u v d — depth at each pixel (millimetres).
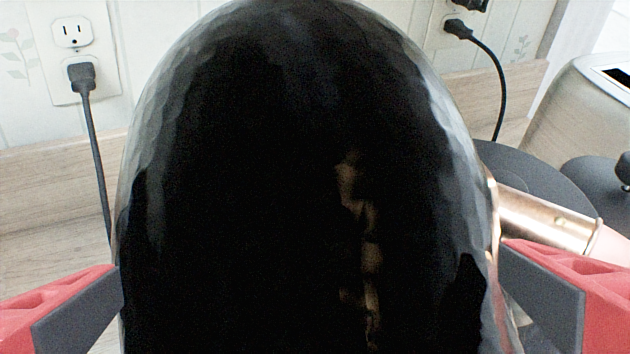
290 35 115
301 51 111
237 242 89
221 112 103
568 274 74
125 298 103
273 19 121
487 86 684
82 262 478
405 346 79
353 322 80
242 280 86
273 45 113
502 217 143
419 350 79
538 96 799
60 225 512
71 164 477
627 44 1584
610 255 129
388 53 120
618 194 340
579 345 69
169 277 93
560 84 512
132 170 114
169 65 126
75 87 428
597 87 470
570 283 71
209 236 91
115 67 471
